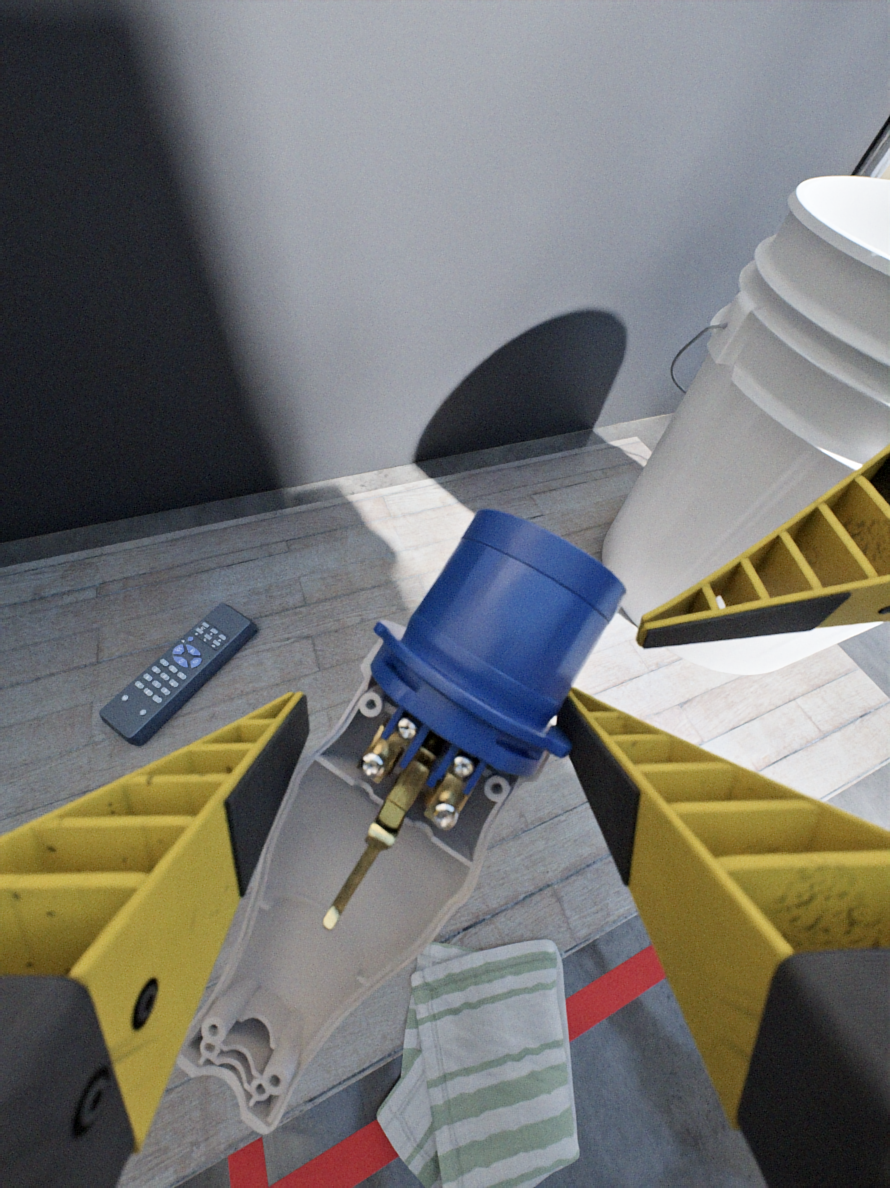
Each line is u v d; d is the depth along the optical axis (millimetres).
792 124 438
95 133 279
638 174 423
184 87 278
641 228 468
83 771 364
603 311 536
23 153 275
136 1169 250
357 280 406
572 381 611
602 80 354
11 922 55
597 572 91
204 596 469
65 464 442
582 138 382
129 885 54
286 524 537
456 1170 250
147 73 268
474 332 494
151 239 330
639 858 74
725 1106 52
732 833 68
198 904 63
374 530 545
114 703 376
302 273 385
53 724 383
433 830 111
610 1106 282
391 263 406
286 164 325
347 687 426
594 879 353
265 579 489
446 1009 297
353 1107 272
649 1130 278
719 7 344
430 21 294
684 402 396
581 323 538
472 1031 288
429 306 451
